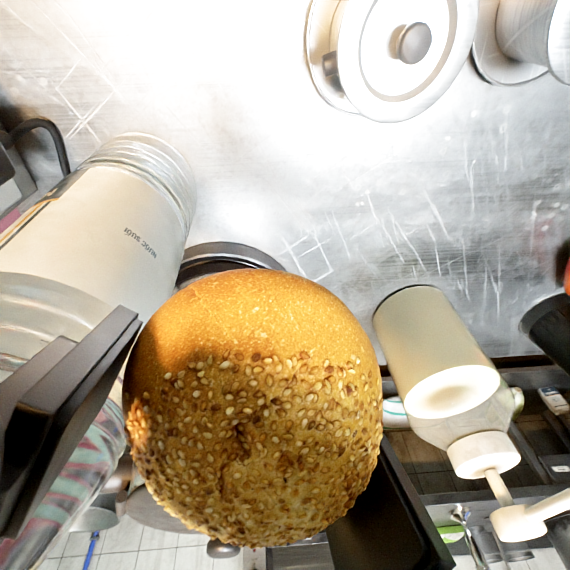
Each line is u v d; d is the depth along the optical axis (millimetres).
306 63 225
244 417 62
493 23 209
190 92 232
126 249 150
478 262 355
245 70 225
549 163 284
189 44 214
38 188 271
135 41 211
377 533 78
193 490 66
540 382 1780
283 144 260
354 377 68
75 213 147
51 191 167
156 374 66
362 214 306
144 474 74
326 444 64
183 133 250
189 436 63
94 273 129
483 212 313
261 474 64
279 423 62
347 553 83
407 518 73
